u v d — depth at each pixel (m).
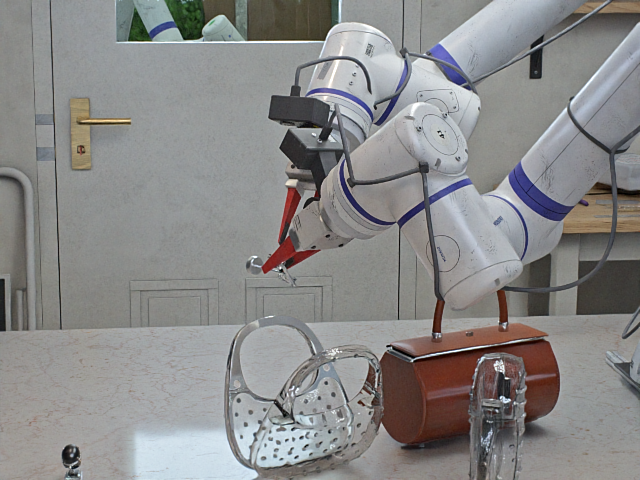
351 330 2.735
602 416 2.241
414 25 3.479
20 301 3.444
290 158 1.792
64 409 2.263
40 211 3.458
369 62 1.963
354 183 1.684
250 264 1.892
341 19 3.454
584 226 3.091
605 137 1.658
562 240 3.122
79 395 2.333
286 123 1.874
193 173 3.485
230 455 2.062
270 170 3.508
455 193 1.641
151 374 2.449
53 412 2.248
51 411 2.253
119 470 2.001
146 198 3.483
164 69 3.426
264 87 3.464
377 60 1.969
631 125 1.650
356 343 2.646
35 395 2.332
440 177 1.640
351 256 3.577
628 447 2.103
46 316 3.512
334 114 1.791
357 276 3.590
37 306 3.504
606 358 2.529
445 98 1.985
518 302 3.551
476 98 2.011
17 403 2.291
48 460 2.039
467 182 1.661
